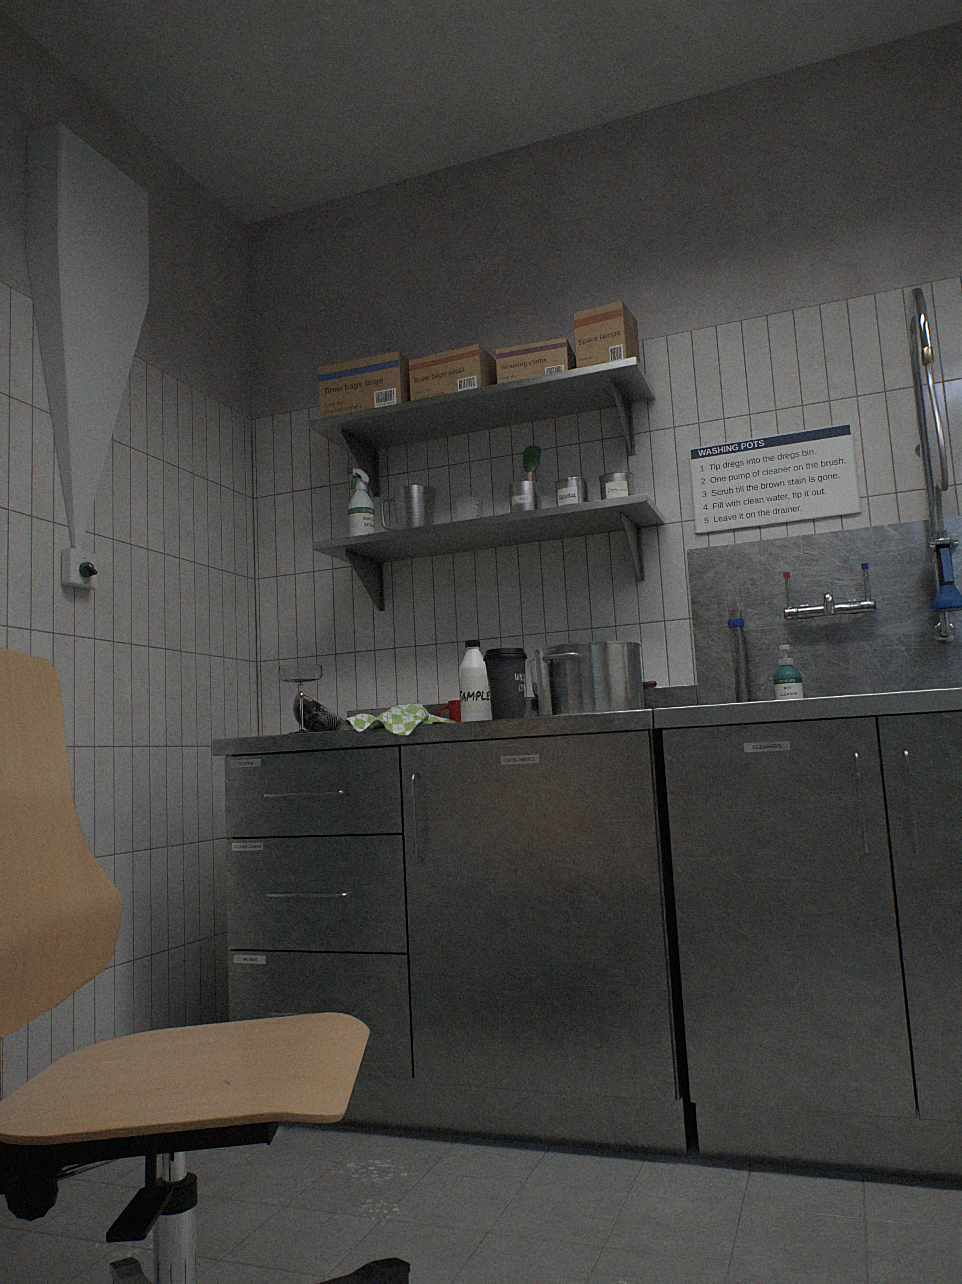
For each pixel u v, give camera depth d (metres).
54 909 1.177
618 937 1.921
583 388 2.595
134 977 2.437
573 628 2.723
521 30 2.470
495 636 2.804
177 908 2.616
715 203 2.701
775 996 1.806
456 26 2.446
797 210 2.617
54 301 2.305
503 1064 1.978
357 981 2.112
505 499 2.837
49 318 2.316
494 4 2.381
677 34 2.512
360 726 2.133
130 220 2.525
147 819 2.537
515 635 2.783
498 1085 1.977
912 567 2.419
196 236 2.993
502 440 2.859
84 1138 0.946
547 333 2.842
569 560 2.748
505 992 1.991
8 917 1.050
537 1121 2.005
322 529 3.049
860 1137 1.790
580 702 2.089
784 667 2.429
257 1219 1.723
